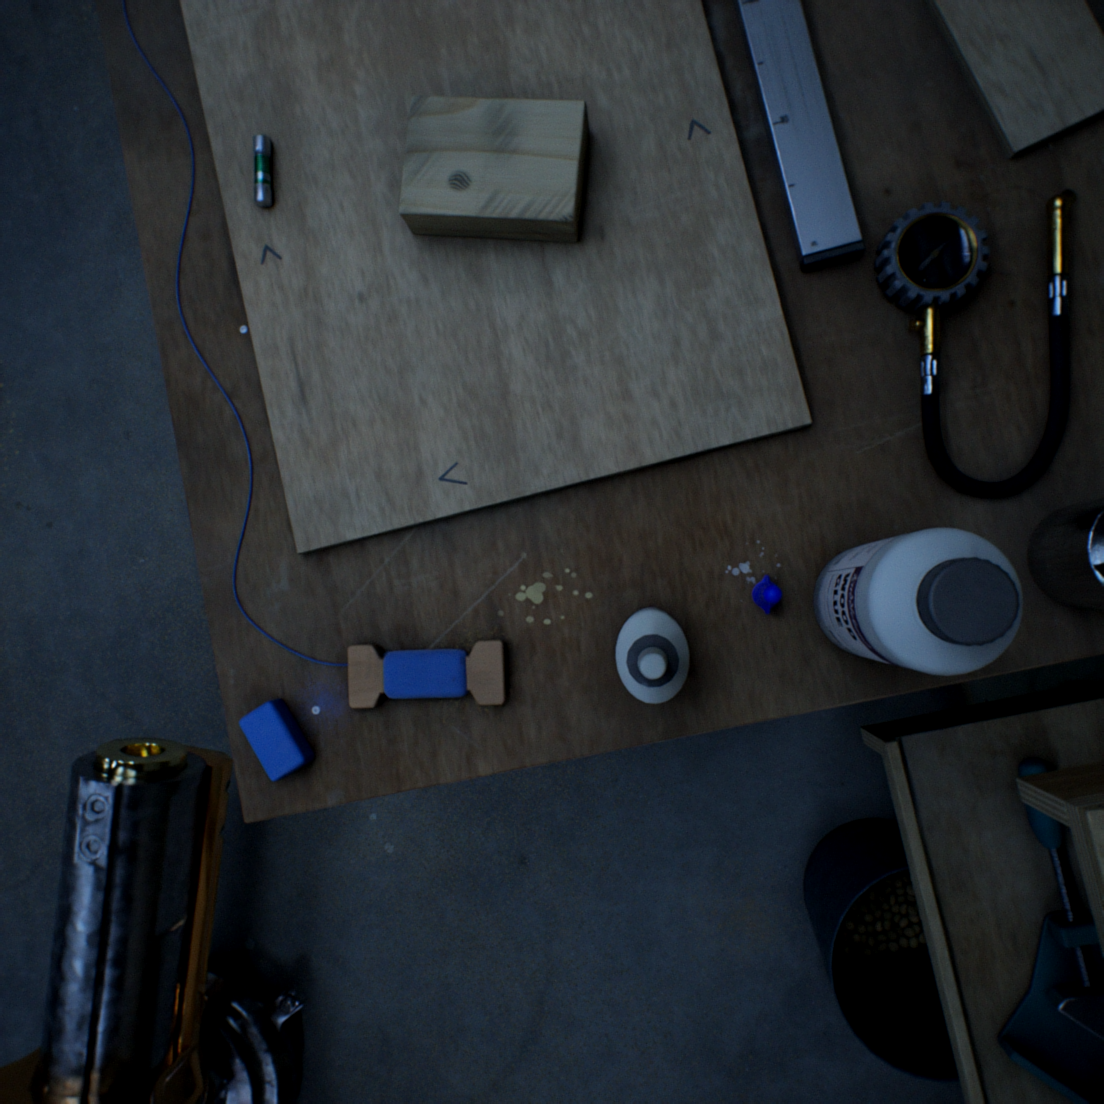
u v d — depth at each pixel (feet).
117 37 2.297
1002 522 1.967
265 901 4.821
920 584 1.403
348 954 4.750
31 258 5.203
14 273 5.211
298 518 2.126
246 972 4.813
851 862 3.876
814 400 2.032
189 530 4.991
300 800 2.128
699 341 2.032
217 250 2.231
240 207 2.188
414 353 2.113
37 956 4.964
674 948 4.546
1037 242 1.990
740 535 2.035
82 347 5.132
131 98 2.283
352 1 2.181
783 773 4.527
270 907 4.816
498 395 2.082
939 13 2.016
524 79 2.116
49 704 5.037
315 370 2.141
